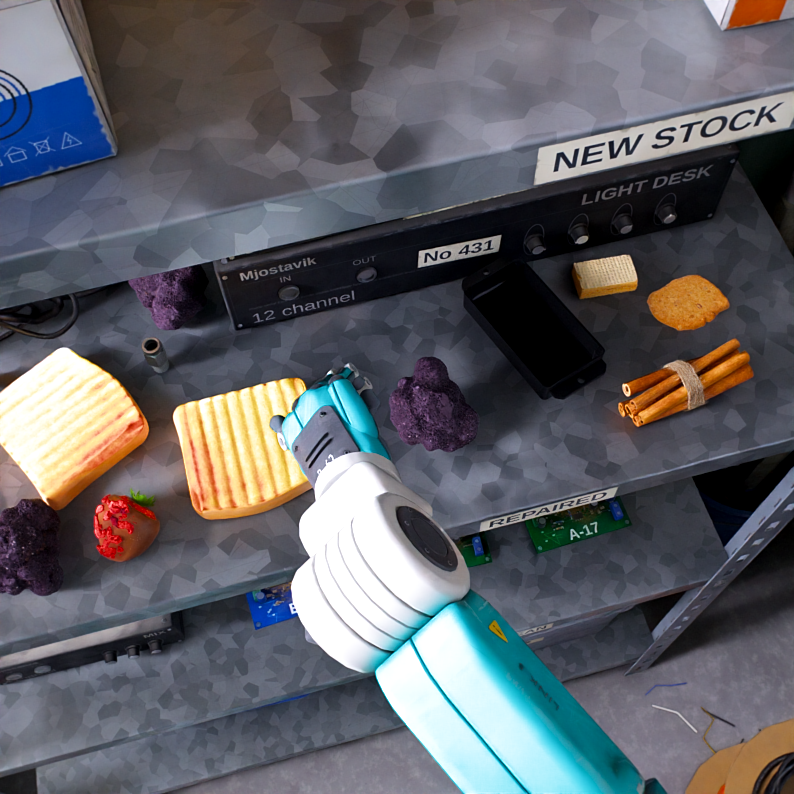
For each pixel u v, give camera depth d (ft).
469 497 2.349
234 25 1.274
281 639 3.514
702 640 5.147
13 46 0.993
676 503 3.714
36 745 3.366
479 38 1.247
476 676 1.229
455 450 2.410
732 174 2.804
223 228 1.151
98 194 1.143
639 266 2.659
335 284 2.511
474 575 3.605
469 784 1.242
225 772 4.541
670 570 3.588
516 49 1.235
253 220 1.152
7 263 1.107
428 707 1.255
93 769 4.565
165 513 2.356
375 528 1.269
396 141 1.167
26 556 2.174
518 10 1.269
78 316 2.643
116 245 1.128
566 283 2.640
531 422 2.441
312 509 1.455
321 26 1.267
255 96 1.211
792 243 3.778
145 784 4.525
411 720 1.266
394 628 1.277
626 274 2.588
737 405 2.444
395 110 1.191
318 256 2.388
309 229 1.194
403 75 1.219
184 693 3.434
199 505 2.306
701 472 2.439
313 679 3.442
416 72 1.221
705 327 2.558
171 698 3.427
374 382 2.512
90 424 2.401
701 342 2.536
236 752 4.580
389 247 2.431
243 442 2.359
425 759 4.907
